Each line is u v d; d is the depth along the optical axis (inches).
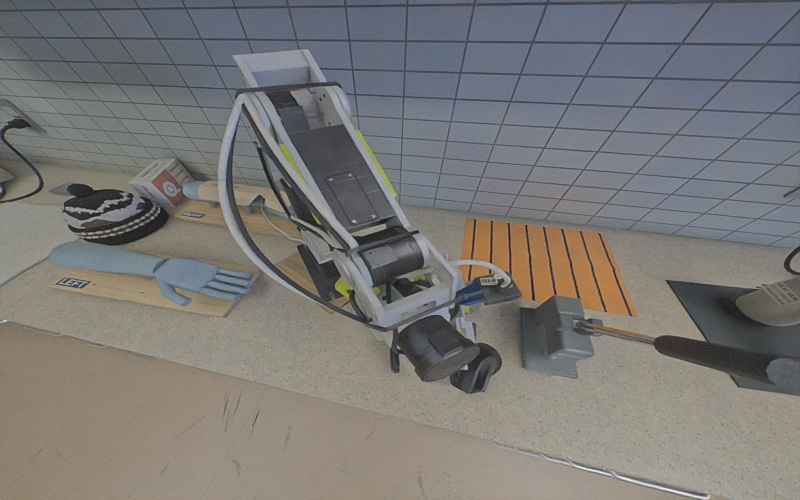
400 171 27.48
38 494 38.02
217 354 18.79
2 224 29.81
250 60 8.85
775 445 14.59
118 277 23.33
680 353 8.87
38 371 50.55
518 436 15.07
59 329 20.40
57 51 24.14
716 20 14.29
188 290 20.19
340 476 38.89
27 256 25.97
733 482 13.54
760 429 15.12
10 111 31.98
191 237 27.89
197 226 29.20
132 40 21.85
